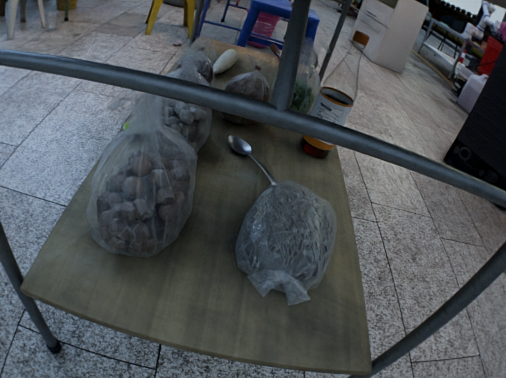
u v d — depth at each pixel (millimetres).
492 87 1284
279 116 182
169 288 408
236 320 398
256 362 366
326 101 649
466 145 1494
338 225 582
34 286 345
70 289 361
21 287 337
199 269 442
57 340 508
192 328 374
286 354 376
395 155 188
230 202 556
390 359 368
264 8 1261
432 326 312
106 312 356
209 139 678
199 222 506
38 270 363
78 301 354
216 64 915
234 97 180
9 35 1484
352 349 398
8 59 167
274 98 185
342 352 392
